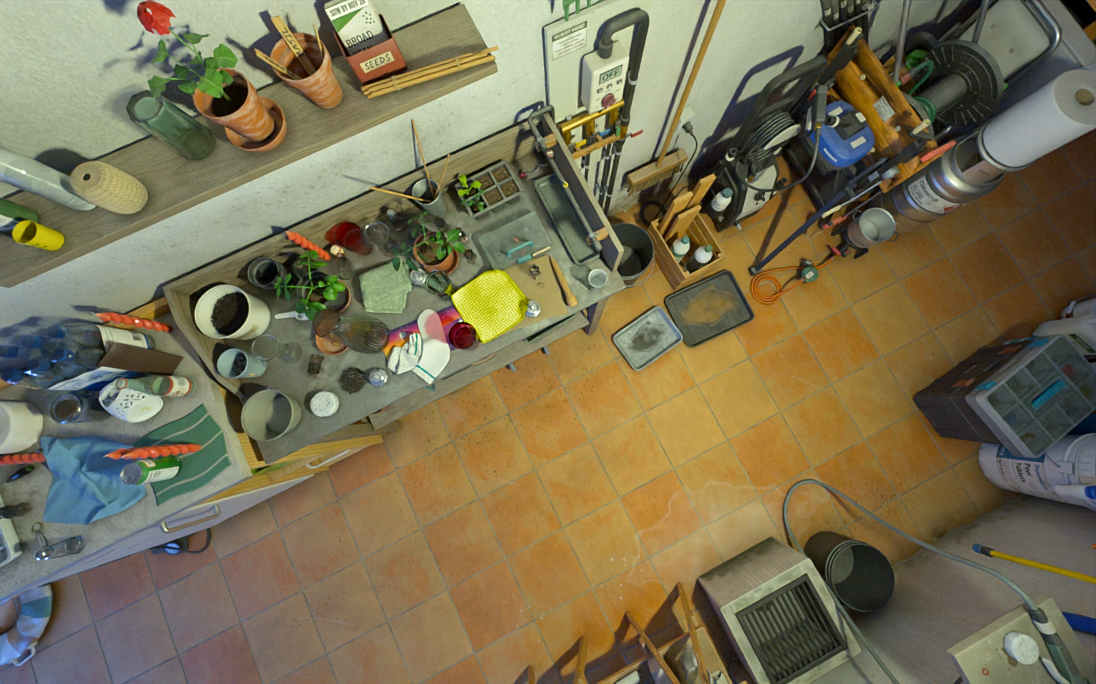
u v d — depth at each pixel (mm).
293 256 1234
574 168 1128
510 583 1925
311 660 1875
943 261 2162
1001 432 1696
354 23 712
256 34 703
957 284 2144
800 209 2205
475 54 774
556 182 1294
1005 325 2112
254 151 746
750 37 1359
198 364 1171
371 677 1865
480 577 1929
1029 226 2193
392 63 757
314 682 1862
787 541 1955
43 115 668
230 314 1176
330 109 771
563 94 1161
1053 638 1078
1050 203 2213
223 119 668
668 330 2102
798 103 1703
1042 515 1816
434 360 1209
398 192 1191
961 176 1714
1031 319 2117
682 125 1586
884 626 1672
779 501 1982
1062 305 2128
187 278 1121
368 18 715
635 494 1985
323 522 1963
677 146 1843
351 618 1901
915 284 2144
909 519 1970
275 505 1975
